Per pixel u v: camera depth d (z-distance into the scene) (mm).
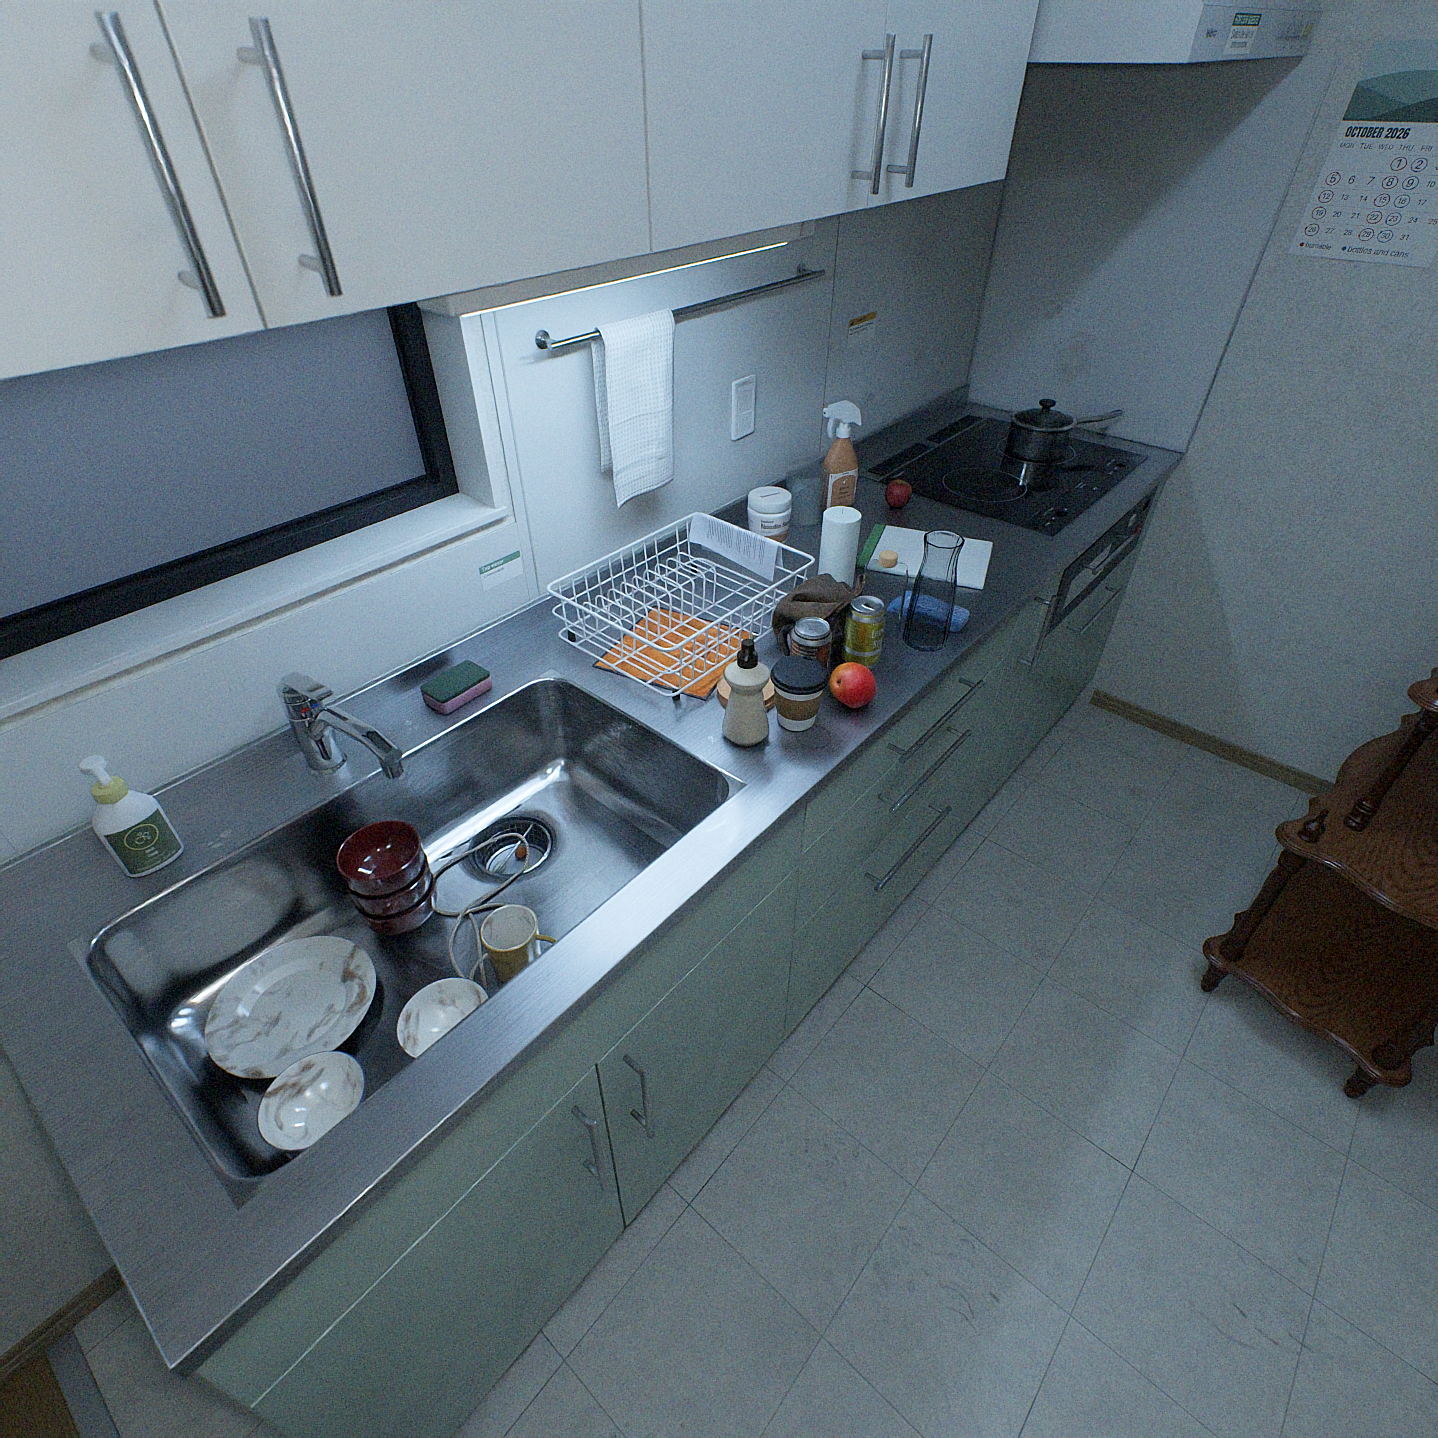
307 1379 861
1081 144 2015
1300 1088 1721
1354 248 1791
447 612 1360
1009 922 2036
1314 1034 1814
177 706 1091
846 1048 1777
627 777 1401
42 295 567
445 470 1360
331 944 1181
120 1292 1434
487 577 1393
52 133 539
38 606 1040
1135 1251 1486
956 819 2043
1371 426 1914
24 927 999
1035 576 1675
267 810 1151
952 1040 1793
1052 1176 1581
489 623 1435
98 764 969
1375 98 1670
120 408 1021
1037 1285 1444
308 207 626
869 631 1352
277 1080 986
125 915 1015
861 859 1580
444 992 1096
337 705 1260
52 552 1030
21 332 566
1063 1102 1691
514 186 786
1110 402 2244
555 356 1313
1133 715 2643
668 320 1390
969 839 2249
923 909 2065
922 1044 1785
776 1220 1518
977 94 1302
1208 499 2205
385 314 1215
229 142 609
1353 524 2025
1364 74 1665
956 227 2069
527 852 1358
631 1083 1183
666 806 1359
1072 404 2310
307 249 675
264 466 1175
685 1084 1355
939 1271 1458
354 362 1210
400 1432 1080
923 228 1959
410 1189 859
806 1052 1769
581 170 832
